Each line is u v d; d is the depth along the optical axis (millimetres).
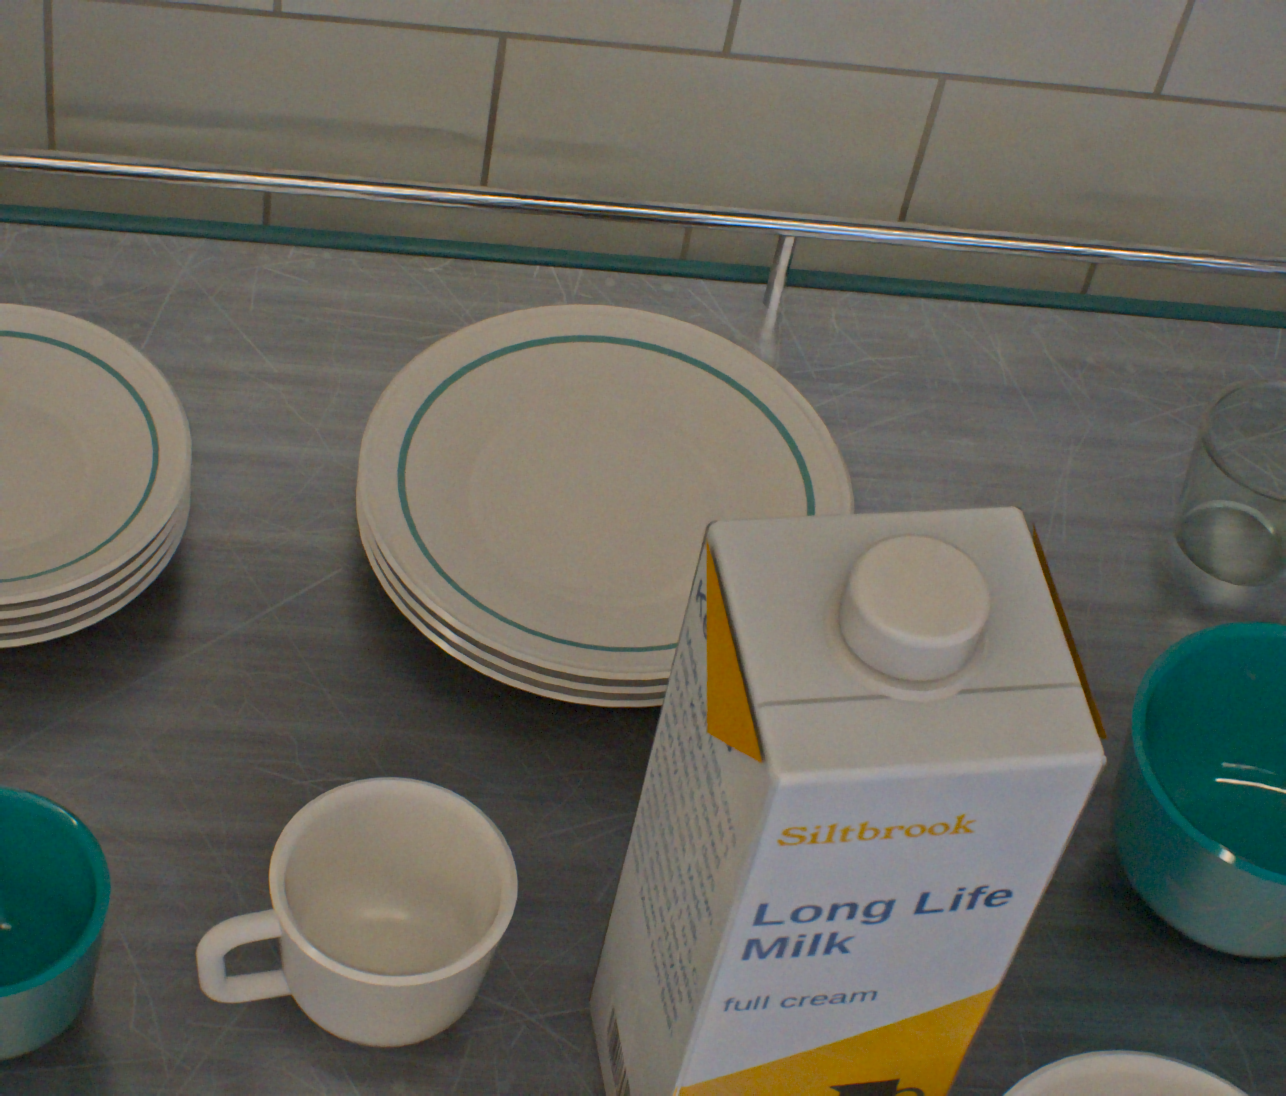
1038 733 550
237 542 815
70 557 762
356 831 710
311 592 807
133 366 807
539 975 734
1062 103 939
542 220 976
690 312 904
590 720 791
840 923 580
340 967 664
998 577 575
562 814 768
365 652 795
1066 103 939
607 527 814
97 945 669
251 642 792
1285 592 861
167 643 787
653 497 824
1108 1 904
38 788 750
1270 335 937
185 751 764
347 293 888
